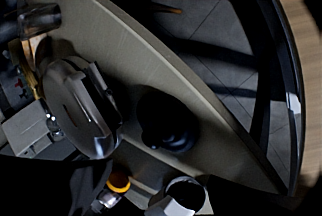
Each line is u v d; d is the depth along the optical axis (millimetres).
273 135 840
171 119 219
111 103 236
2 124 944
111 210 4217
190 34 885
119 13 209
